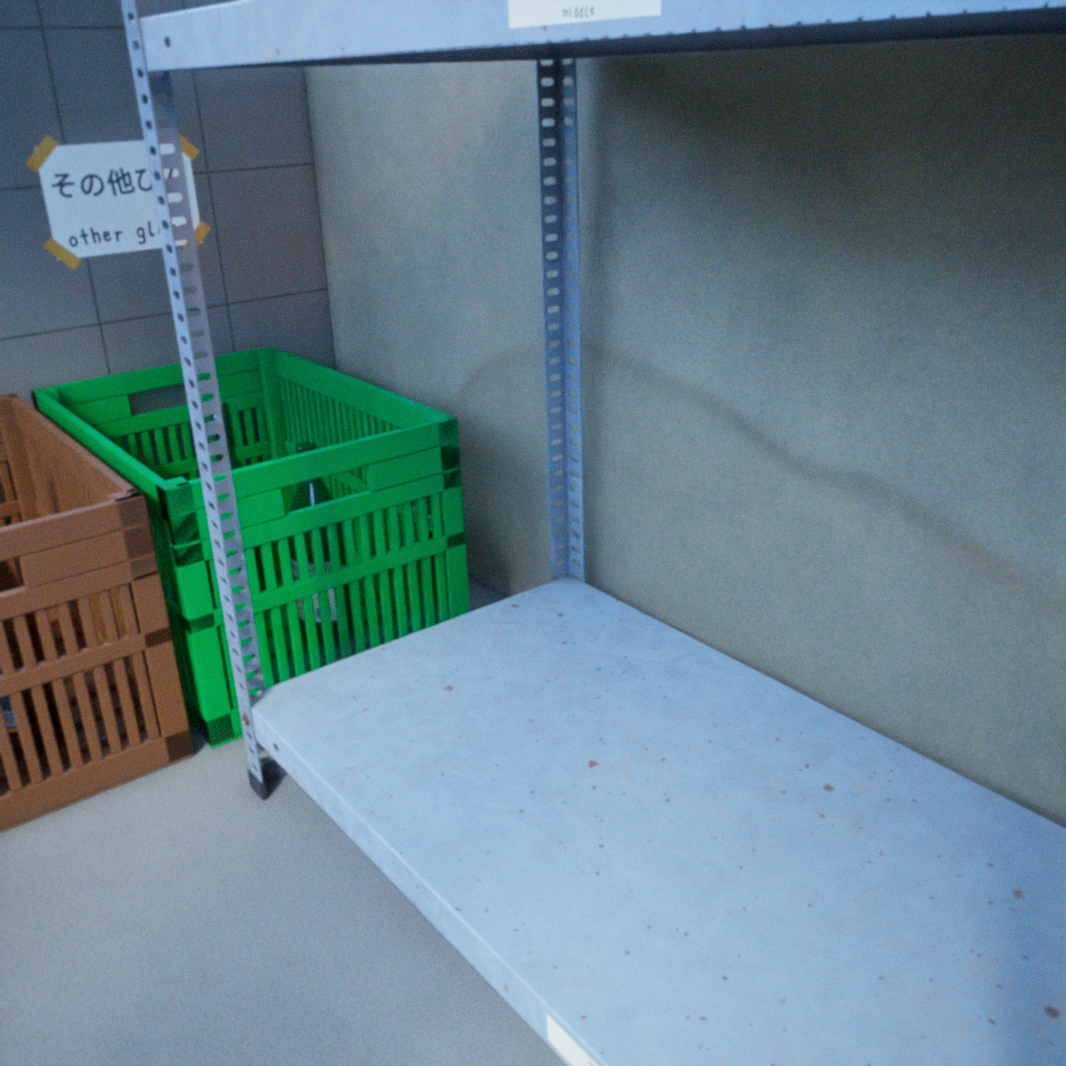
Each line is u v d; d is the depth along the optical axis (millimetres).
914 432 958
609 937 808
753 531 1152
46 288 1524
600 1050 715
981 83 826
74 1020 897
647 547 1303
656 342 1194
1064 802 937
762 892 846
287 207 1708
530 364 1394
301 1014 895
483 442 1536
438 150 1431
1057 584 887
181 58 817
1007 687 951
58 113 1468
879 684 1068
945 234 883
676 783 979
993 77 818
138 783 1200
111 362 1610
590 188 1213
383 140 1534
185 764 1230
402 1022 884
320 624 1432
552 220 1281
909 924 810
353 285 1721
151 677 1181
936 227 888
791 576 1125
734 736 1045
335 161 1661
